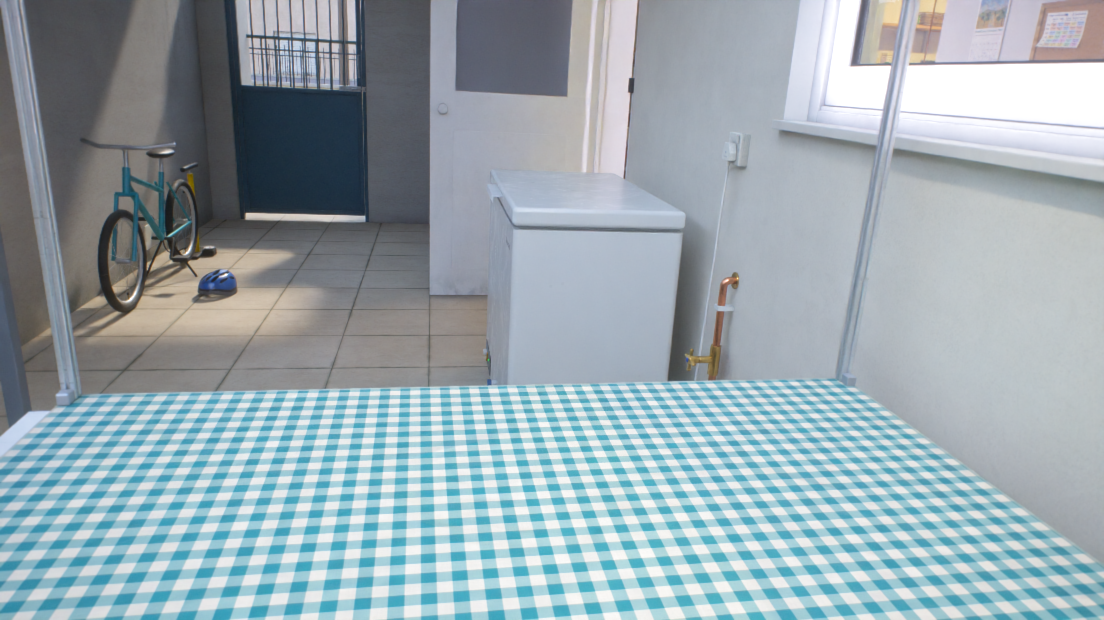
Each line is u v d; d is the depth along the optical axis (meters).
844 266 1.519
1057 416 1.001
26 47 0.956
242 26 6.619
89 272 3.683
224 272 3.925
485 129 3.880
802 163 1.693
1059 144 1.070
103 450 0.956
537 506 0.887
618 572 0.776
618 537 0.835
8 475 0.888
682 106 2.508
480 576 0.757
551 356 2.232
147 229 3.939
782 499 0.933
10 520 0.804
